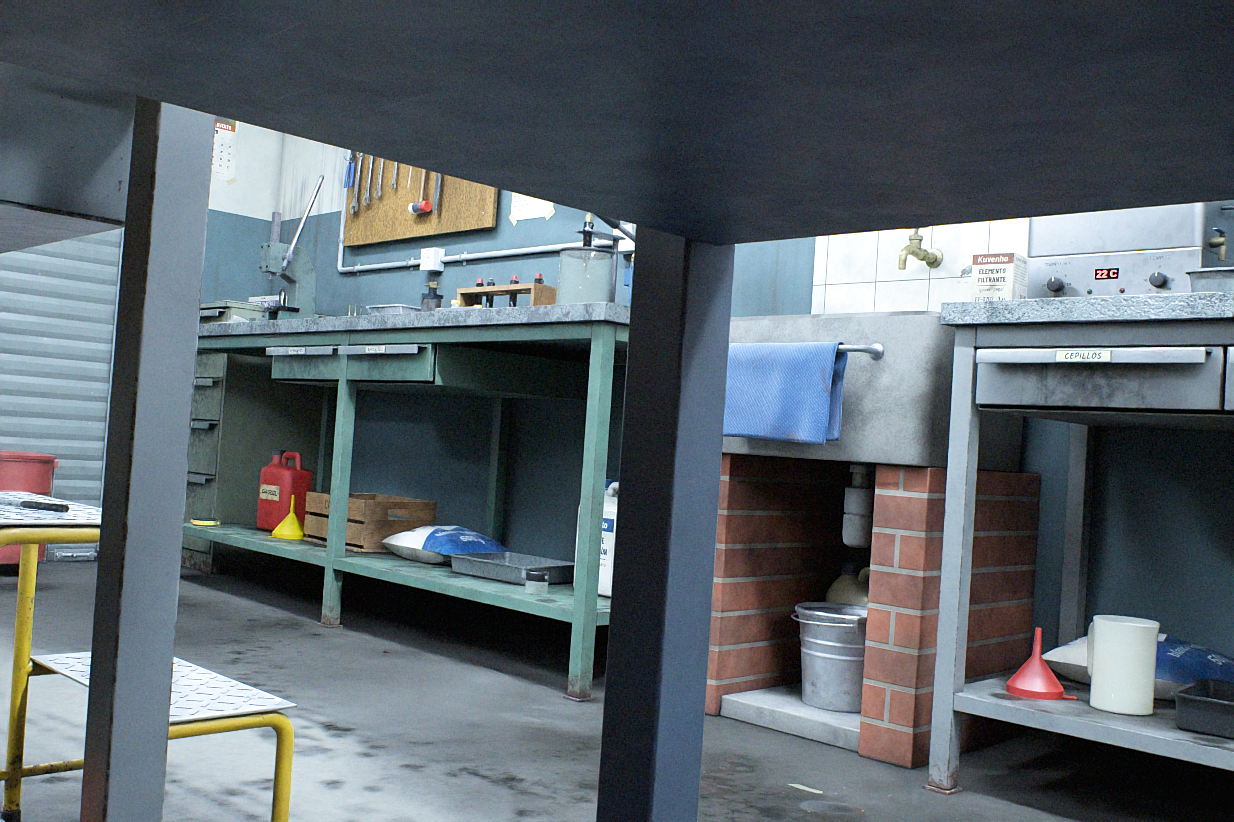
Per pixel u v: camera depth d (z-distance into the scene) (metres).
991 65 0.308
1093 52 0.292
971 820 1.923
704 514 0.615
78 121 0.772
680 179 0.464
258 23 0.313
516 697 2.627
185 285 0.751
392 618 3.610
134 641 0.733
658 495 0.602
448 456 4.100
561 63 0.331
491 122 0.398
